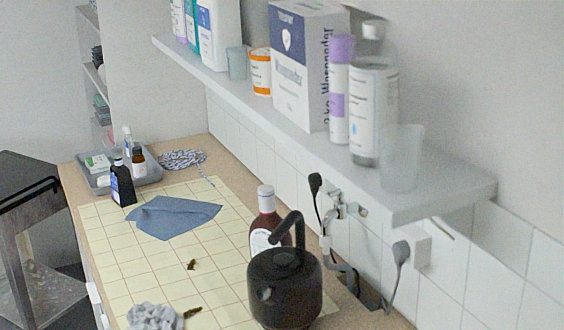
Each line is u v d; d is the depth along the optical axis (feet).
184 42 6.782
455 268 4.019
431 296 4.346
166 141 8.242
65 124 10.398
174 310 4.813
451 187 3.457
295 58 4.219
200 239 5.954
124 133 7.627
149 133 8.217
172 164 7.509
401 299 4.741
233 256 5.664
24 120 10.071
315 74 4.121
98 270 5.515
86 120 10.531
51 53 9.886
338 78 3.879
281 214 6.333
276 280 4.408
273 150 6.508
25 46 9.663
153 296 5.146
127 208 6.583
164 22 7.782
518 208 3.393
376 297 5.122
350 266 5.193
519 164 3.318
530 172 3.249
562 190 3.051
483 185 3.460
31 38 9.660
